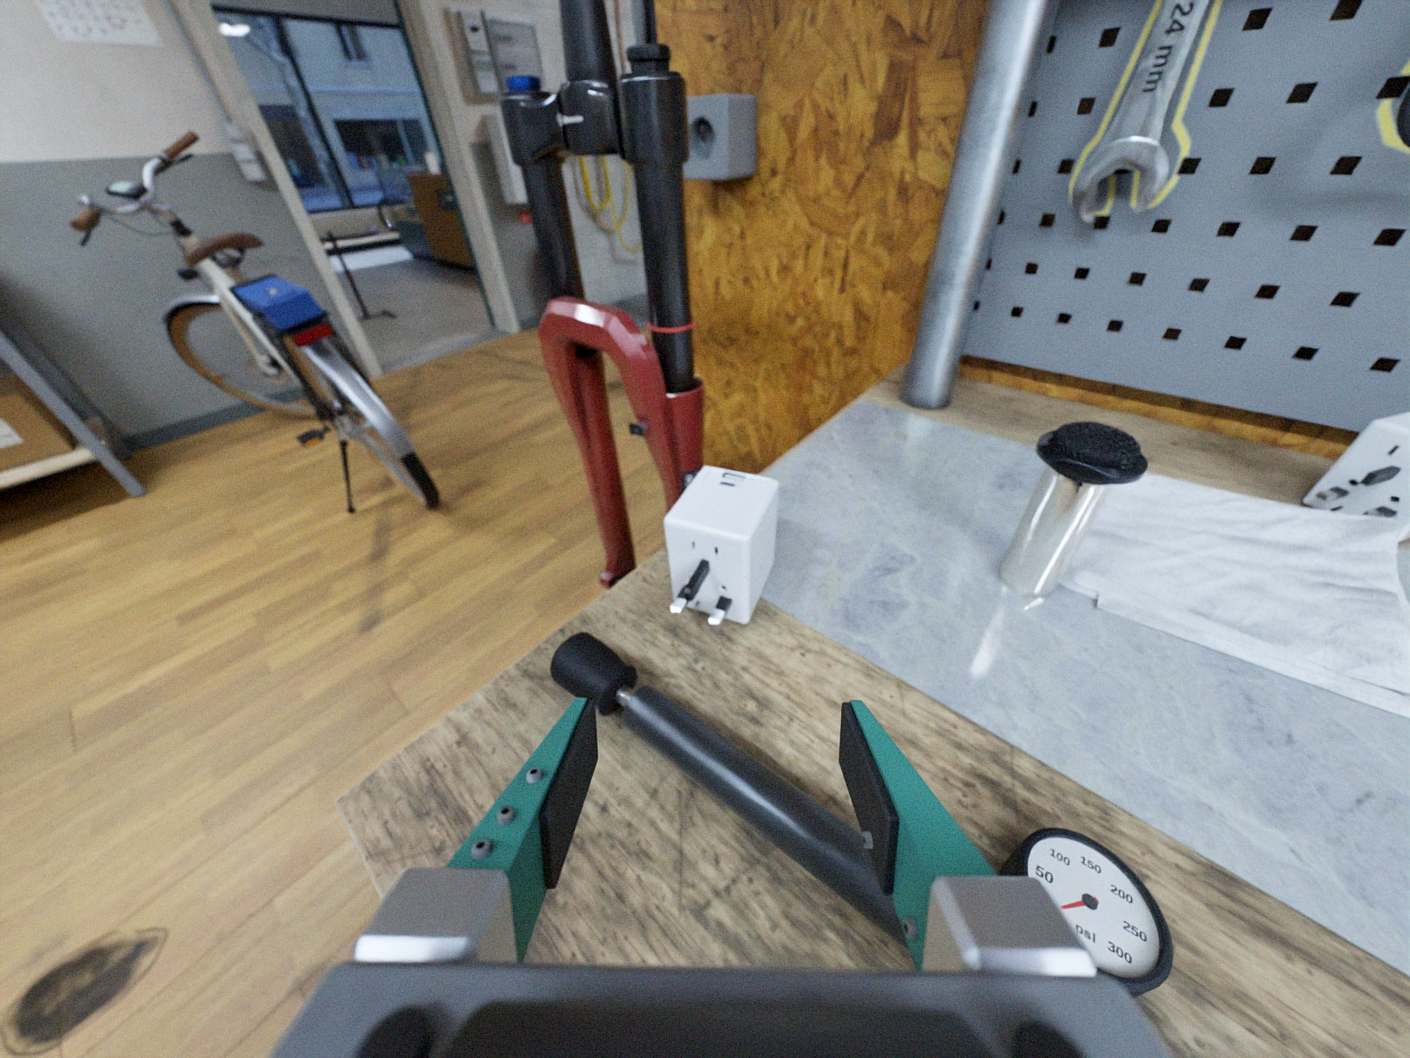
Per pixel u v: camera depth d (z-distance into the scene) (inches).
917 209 18.96
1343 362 13.45
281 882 36.45
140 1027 30.62
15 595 62.18
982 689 9.22
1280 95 12.08
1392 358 13.31
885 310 21.63
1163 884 6.81
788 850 6.81
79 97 74.09
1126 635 10.05
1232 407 15.84
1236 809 7.48
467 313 159.66
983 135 13.61
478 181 118.93
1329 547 11.36
